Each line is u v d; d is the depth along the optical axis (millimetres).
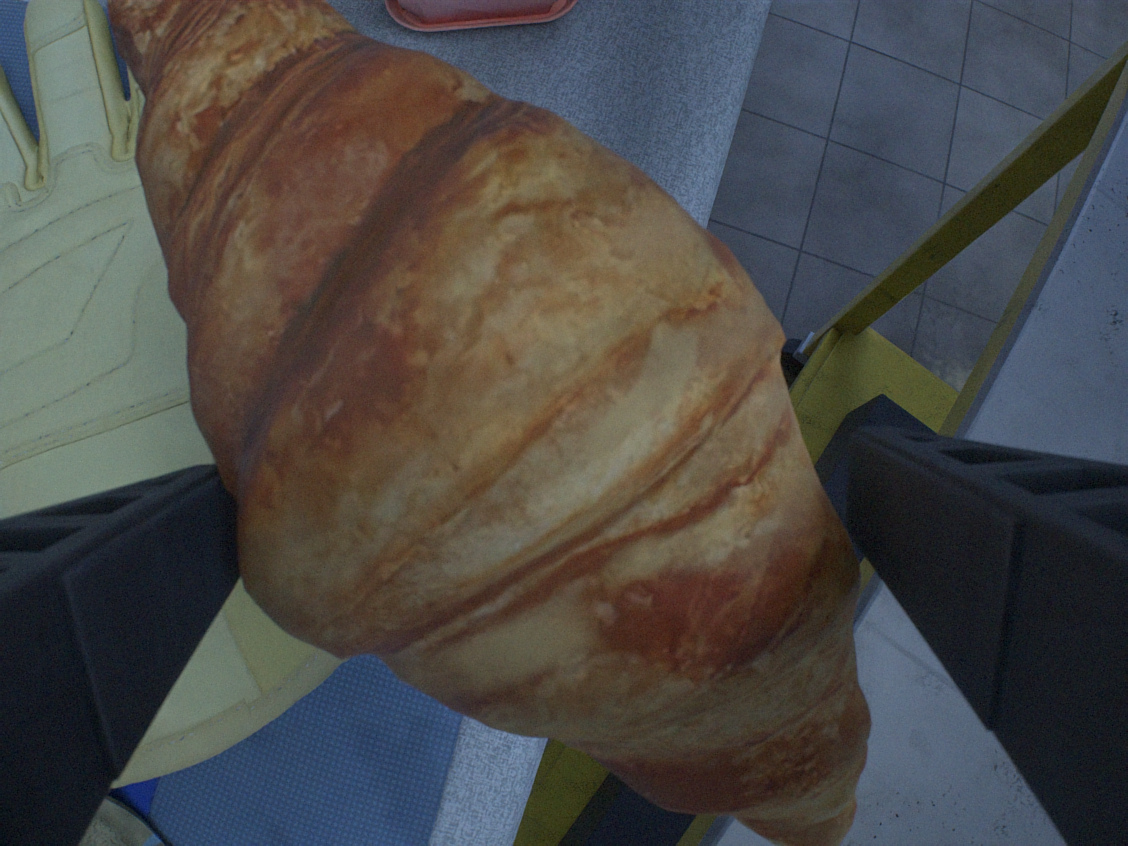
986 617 70
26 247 230
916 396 971
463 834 241
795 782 93
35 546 76
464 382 70
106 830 225
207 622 91
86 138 247
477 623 83
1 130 248
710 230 1239
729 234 1240
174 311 225
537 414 71
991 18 1364
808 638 86
